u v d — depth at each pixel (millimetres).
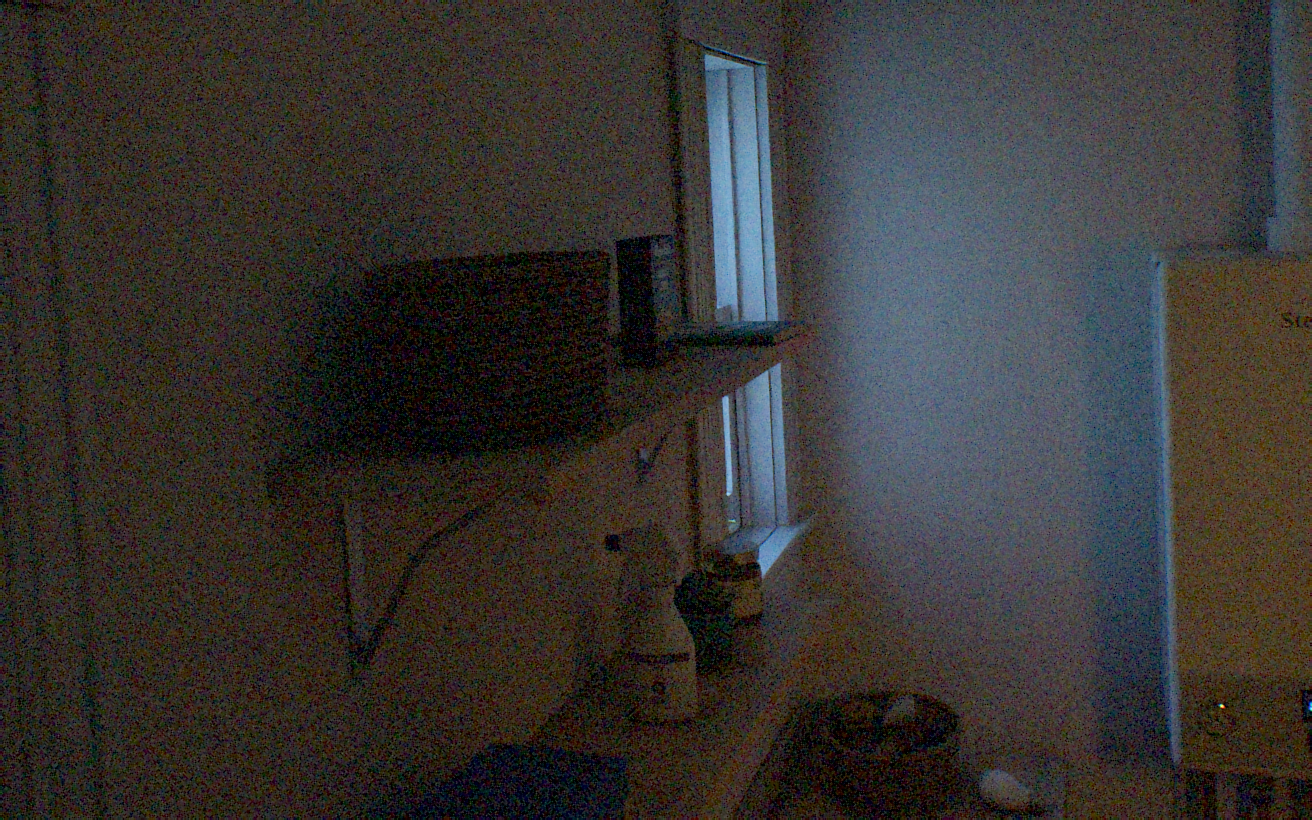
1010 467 2288
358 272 1031
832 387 2374
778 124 2317
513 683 1274
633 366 1327
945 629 2345
